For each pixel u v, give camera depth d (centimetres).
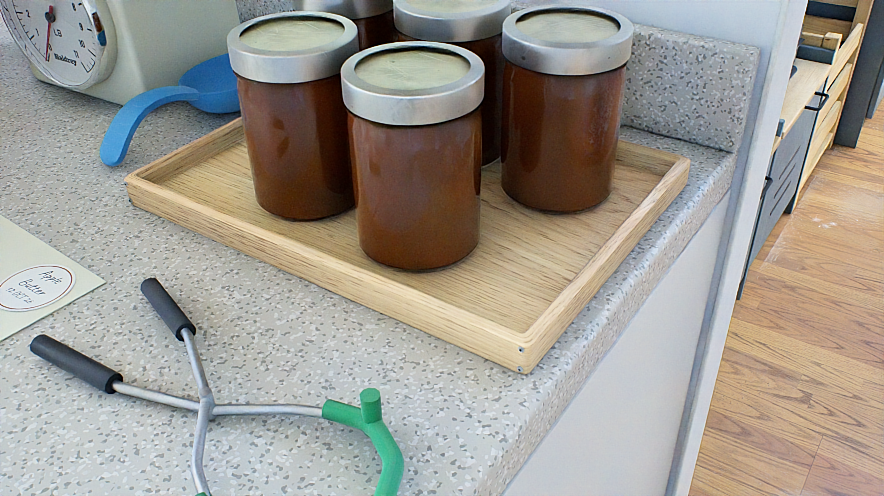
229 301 50.9
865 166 246.0
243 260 54.6
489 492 40.9
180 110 74.2
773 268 204.5
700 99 64.7
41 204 61.0
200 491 37.1
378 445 39.2
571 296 47.1
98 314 50.1
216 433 41.9
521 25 53.6
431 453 40.6
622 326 52.6
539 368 45.4
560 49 49.4
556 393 45.2
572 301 47.3
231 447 41.1
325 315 49.6
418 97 44.0
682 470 89.1
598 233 54.8
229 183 61.3
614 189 59.5
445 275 51.3
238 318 49.6
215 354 46.9
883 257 207.5
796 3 64.6
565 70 50.1
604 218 56.3
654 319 59.7
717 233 69.5
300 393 44.2
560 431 48.2
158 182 61.4
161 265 54.3
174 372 45.7
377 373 45.4
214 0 76.6
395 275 51.4
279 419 42.7
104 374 43.9
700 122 65.6
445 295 49.6
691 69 63.9
